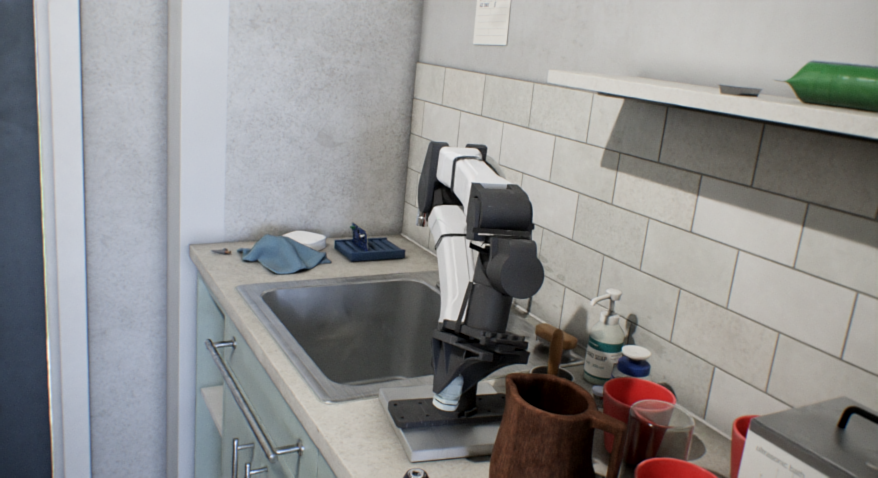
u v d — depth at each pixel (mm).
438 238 1192
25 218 1944
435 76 2019
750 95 1003
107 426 2172
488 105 1799
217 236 1974
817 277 1072
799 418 864
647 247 1360
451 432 1111
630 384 1174
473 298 979
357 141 2093
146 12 1931
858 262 1017
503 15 1738
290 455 1318
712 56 1225
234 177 1954
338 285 1750
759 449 848
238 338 1609
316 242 1975
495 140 1778
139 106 1983
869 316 1007
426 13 2065
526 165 1674
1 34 1812
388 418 1171
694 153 1256
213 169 1922
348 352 1800
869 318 1007
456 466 1059
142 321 2139
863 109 897
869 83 876
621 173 1411
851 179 1021
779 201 1119
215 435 2100
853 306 1027
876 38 991
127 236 2057
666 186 1314
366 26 2016
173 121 1940
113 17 1898
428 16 2056
